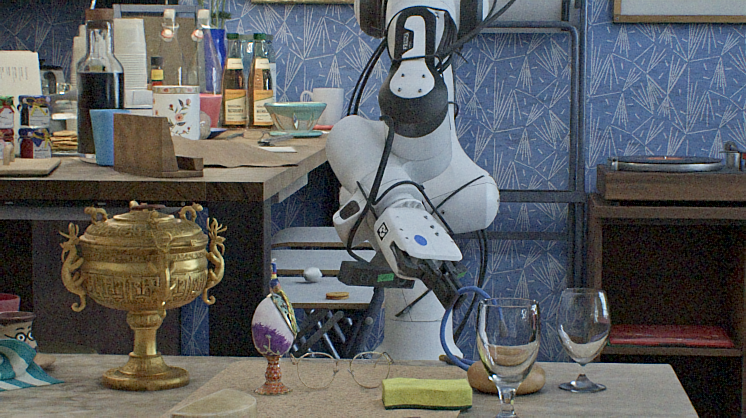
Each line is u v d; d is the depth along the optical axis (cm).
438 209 275.1
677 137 478.0
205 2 483.4
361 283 246.9
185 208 230.2
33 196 277.8
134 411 213.1
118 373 229.8
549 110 479.7
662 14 473.4
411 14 260.3
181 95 361.5
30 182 277.6
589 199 471.4
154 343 230.1
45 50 520.5
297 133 404.9
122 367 230.8
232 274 276.9
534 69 478.8
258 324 221.1
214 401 203.5
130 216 226.3
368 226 248.3
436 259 239.6
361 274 246.2
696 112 476.9
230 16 465.0
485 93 480.5
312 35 482.3
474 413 212.8
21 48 520.9
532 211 483.1
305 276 336.4
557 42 477.6
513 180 482.5
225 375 235.3
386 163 243.6
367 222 247.2
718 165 445.7
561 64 478.1
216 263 232.3
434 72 248.8
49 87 496.6
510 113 480.6
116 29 402.6
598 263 444.0
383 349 281.3
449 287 235.9
